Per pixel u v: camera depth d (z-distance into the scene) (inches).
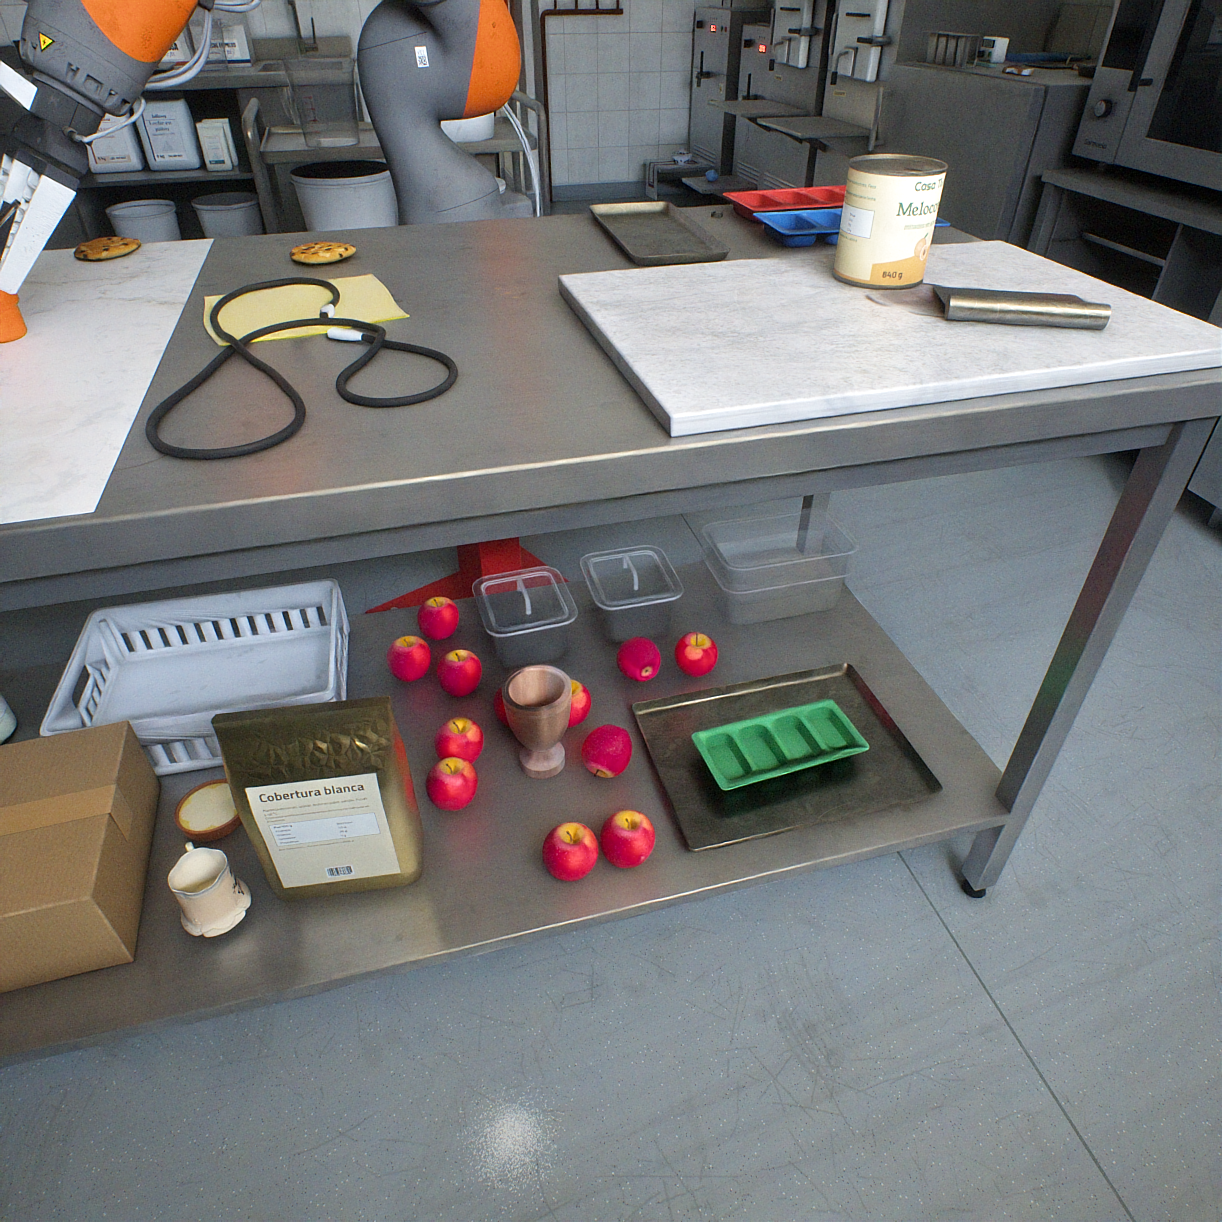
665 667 57.73
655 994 48.38
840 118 138.48
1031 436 29.50
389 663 55.25
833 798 48.55
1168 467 34.04
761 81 171.13
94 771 42.98
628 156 212.26
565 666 57.81
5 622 75.92
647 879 44.29
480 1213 39.75
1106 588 38.15
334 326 34.51
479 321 35.14
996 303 32.02
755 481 29.54
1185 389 30.11
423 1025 46.93
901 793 48.84
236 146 148.80
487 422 27.30
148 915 42.53
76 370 30.85
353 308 36.40
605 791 49.04
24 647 73.11
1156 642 73.68
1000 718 66.21
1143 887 53.94
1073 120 96.13
